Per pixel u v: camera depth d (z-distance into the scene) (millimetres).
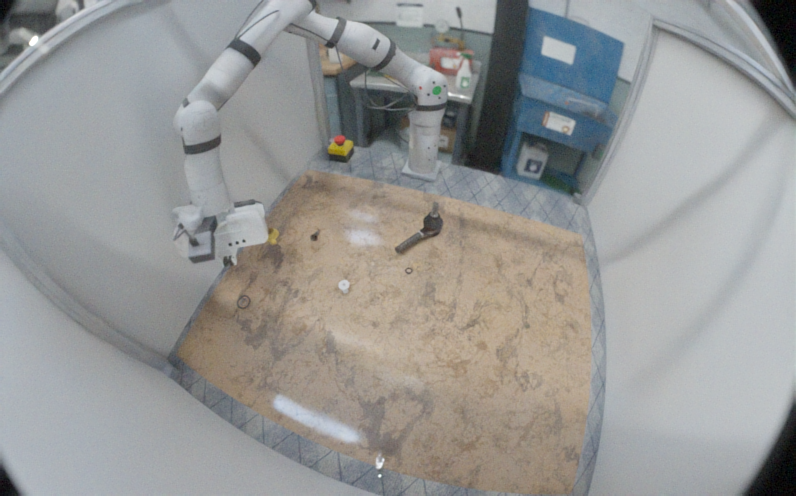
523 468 362
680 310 278
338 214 782
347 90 1887
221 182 442
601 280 613
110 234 334
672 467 133
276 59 621
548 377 475
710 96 181
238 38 348
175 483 113
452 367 511
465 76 1437
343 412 460
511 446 396
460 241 711
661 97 354
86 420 89
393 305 603
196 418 324
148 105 338
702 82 192
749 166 115
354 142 2294
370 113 2407
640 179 478
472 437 418
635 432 271
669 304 314
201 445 229
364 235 731
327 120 944
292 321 581
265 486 214
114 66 233
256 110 631
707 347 182
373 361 525
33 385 52
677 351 254
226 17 406
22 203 137
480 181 870
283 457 385
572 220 758
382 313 592
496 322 566
